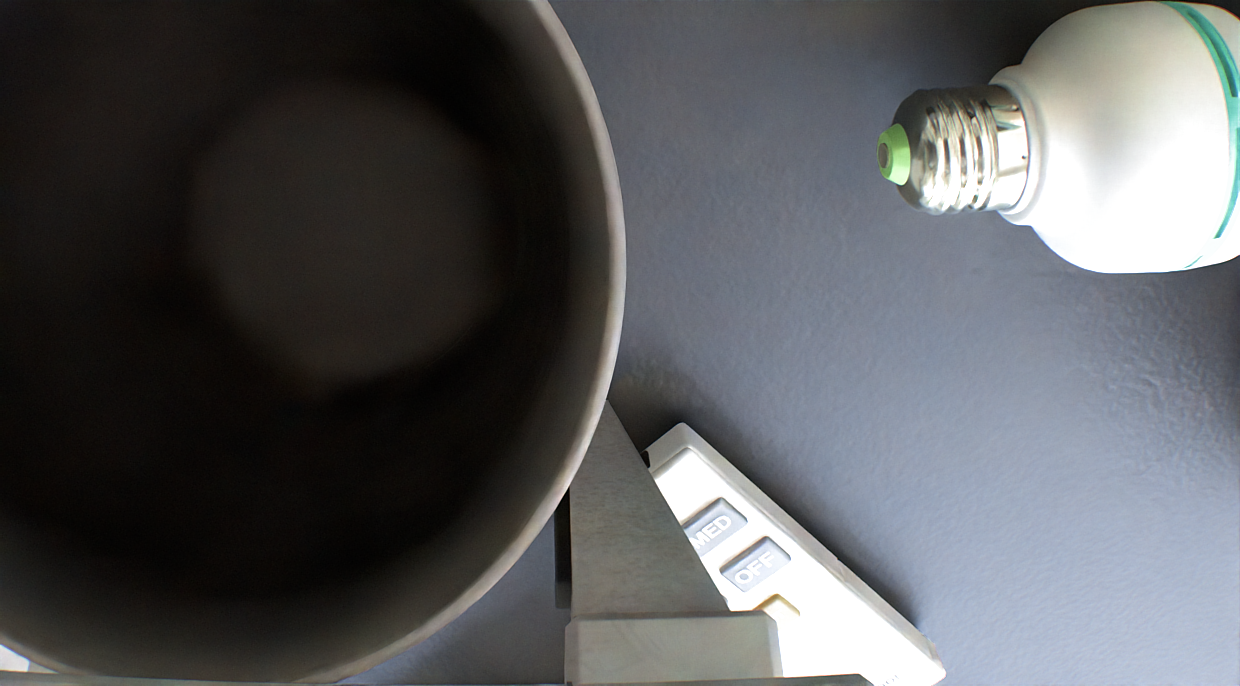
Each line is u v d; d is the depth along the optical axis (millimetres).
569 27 230
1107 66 197
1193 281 276
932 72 241
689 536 278
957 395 289
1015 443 299
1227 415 301
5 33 104
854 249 264
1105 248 209
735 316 271
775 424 289
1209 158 193
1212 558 332
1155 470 310
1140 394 294
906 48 238
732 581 288
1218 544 329
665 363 276
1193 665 361
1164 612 344
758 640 119
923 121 206
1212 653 359
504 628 321
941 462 300
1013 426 296
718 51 236
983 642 342
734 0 230
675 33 233
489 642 323
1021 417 295
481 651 325
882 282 269
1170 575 334
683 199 254
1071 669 354
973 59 240
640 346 273
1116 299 277
